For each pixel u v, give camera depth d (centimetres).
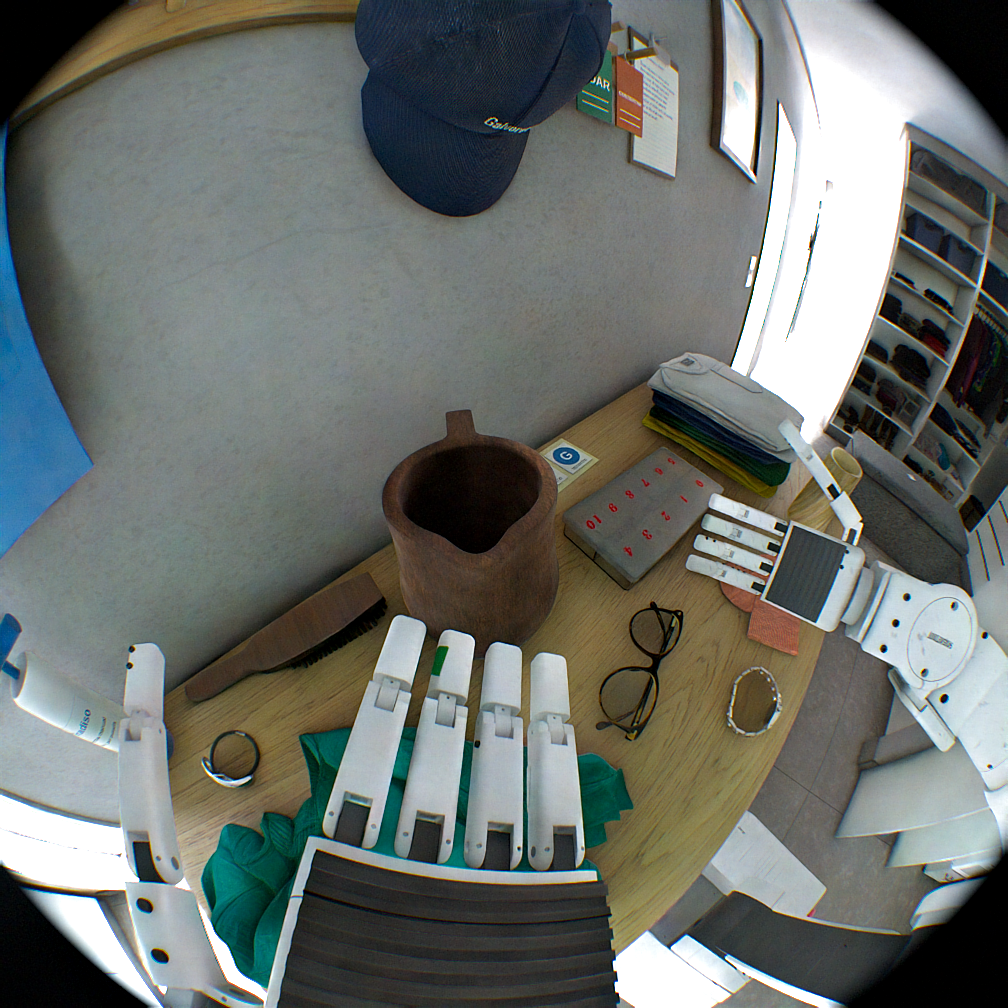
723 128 34.3
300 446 27.1
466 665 12.0
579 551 38.4
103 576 16.5
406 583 23.1
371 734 8.5
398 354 29.2
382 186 18.9
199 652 27.3
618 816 18.5
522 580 20.8
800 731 79.1
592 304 43.9
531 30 7.3
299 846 13.4
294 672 28.3
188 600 24.4
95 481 14.1
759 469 42.0
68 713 9.0
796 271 208.0
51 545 11.7
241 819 16.8
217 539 24.7
